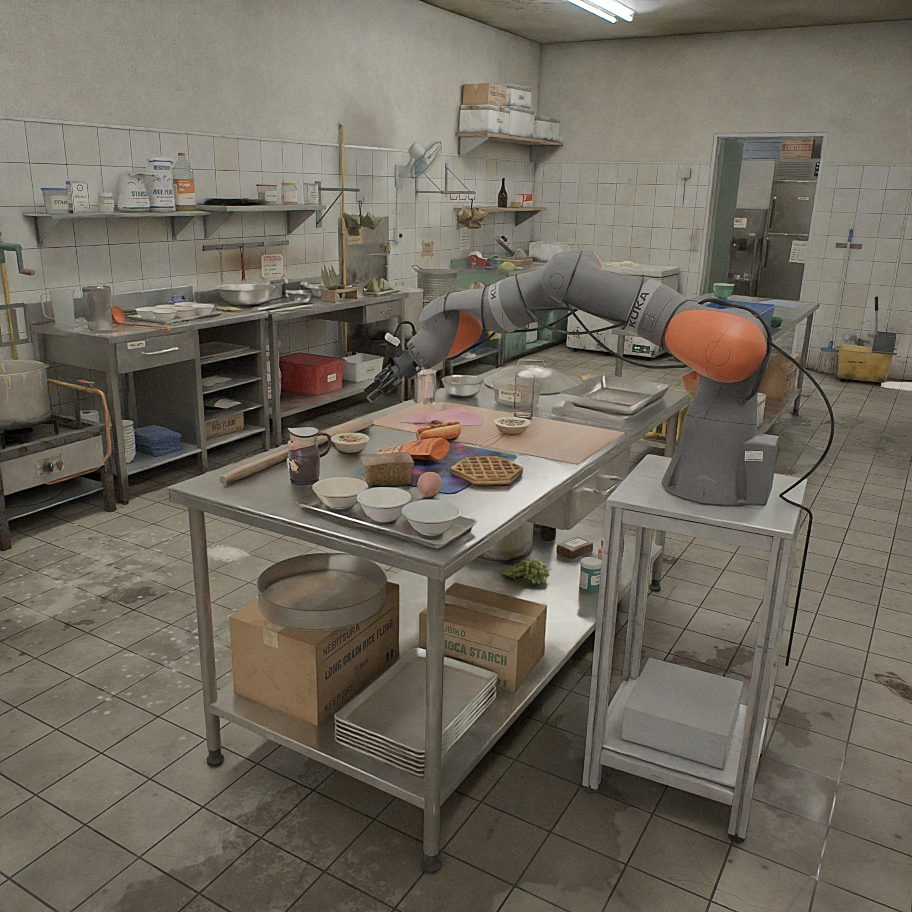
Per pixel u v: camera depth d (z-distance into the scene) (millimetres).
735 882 1956
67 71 4096
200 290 5064
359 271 6374
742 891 1931
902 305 7230
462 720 2101
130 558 3544
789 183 10145
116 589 3274
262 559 3565
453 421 2481
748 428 1951
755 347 1849
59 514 3986
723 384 1992
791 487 1966
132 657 2813
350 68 5886
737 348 1835
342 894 1897
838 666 2862
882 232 7169
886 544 3875
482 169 7706
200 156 4887
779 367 5617
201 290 5071
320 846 2032
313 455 2069
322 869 1964
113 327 4098
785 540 1821
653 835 2092
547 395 3049
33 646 2864
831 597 3352
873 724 2553
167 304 4837
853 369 7131
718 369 1864
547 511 2287
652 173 8027
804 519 4148
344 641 2201
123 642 2902
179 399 4525
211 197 5011
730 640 3012
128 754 2340
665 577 3490
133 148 4491
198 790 2208
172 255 4838
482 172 7716
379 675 2390
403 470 2070
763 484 1956
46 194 4114
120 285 4571
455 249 7543
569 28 7410
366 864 1982
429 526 1756
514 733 2470
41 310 4171
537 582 2958
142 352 4027
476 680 2260
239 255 5289
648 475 2153
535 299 2146
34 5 3900
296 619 2147
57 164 4135
